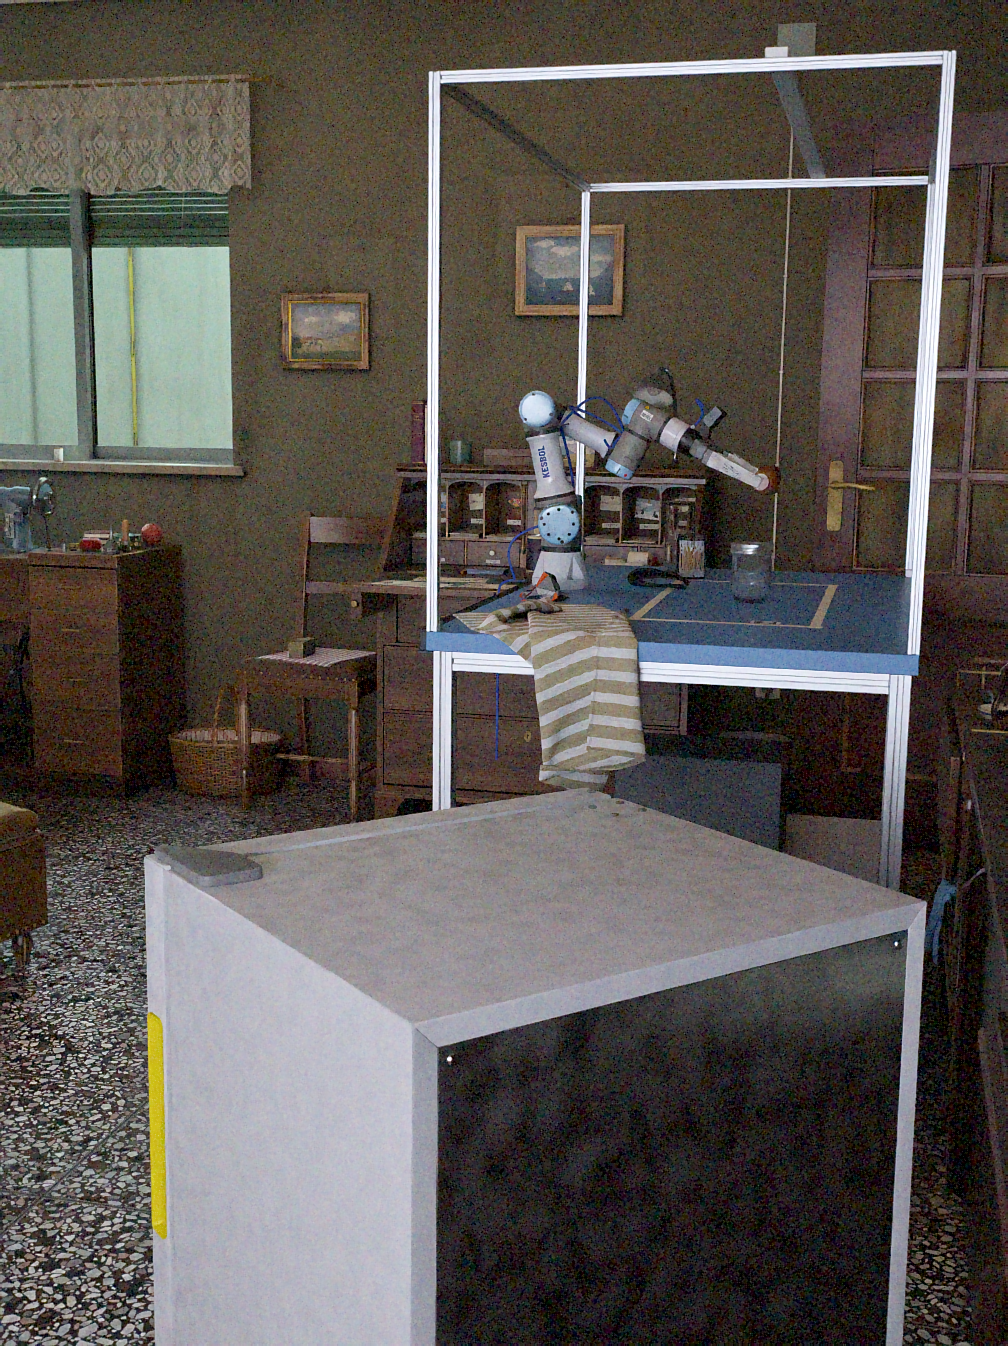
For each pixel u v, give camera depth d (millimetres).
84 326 5384
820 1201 1239
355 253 5017
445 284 4963
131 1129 2729
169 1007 1348
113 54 5105
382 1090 1031
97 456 5492
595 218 4819
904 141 4277
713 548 4891
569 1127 1079
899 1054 1268
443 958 1111
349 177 4983
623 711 2682
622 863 1352
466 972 1084
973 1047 2091
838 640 2742
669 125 4723
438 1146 1018
